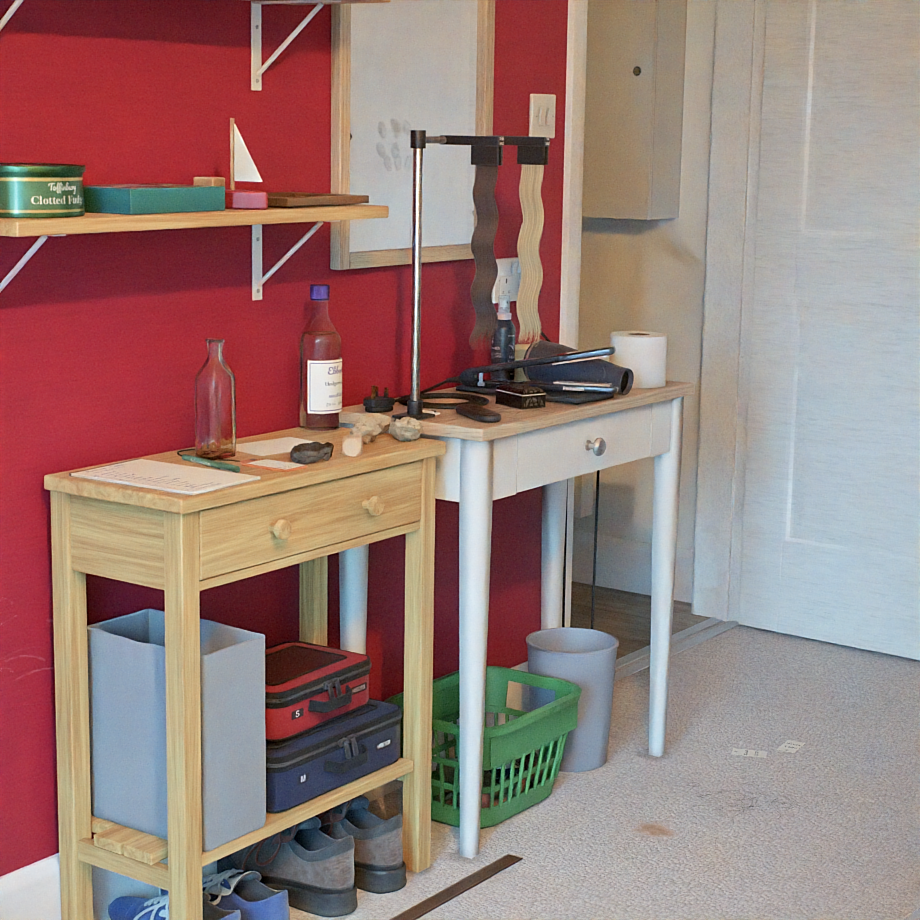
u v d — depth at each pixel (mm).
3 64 2554
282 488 2685
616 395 3416
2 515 2649
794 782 3580
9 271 2606
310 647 3103
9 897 2724
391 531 2943
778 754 3739
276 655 3042
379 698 3456
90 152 2704
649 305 4887
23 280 2629
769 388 4526
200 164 2895
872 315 4340
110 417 2801
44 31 2606
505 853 3207
